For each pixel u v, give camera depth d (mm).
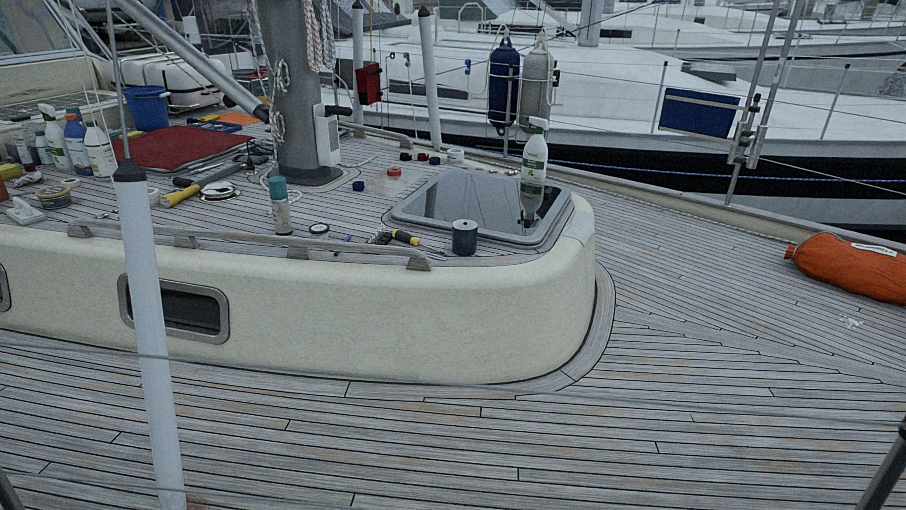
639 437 1420
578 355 1723
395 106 5655
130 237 989
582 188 3086
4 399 1499
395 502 1231
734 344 1791
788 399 1560
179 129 2700
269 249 1634
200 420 1444
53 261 1663
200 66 2167
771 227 2544
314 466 1316
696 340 1807
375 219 1848
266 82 3017
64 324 1727
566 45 5950
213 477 1282
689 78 5268
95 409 1472
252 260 1572
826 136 4561
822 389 1601
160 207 1905
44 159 2248
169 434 1104
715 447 1394
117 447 1357
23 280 1713
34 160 2261
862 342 1814
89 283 1656
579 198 2063
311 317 1554
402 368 1580
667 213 2781
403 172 2288
